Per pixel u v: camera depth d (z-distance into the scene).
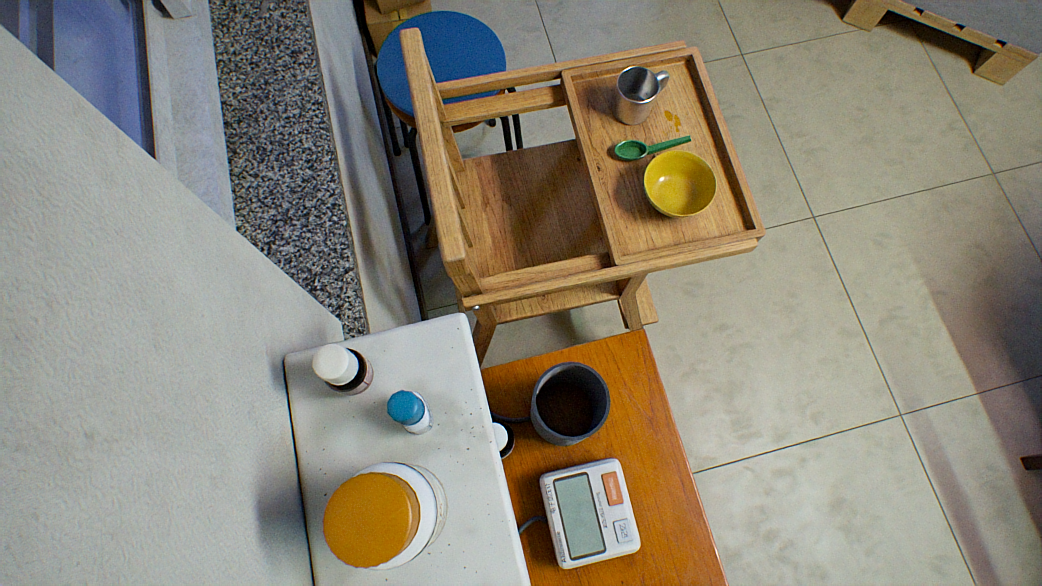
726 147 0.992
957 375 1.632
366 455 0.418
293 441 0.425
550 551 0.788
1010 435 1.585
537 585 0.775
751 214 0.955
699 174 0.957
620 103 0.979
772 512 1.515
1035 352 1.656
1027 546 1.501
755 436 1.572
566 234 1.176
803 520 1.511
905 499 1.531
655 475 0.820
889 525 1.511
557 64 1.031
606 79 1.049
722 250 0.930
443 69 1.316
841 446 1.569
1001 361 1.646
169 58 0.717
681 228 0.965
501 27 1.960
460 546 0.401
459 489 0.412
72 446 0.210
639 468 0.822
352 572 0.395
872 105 1.894
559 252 1.164
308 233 0.690
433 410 0.428
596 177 0.970
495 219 1.183
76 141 0.256
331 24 1.198
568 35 1.955
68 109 0.255
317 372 0.378
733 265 1.719
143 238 0.290
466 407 0.429
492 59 1.326
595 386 0.765
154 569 0.238
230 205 0.690
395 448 0.420
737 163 0.982
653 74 0.973
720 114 1.011
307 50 0.767
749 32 1.972
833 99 1.898
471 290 0.899
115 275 0.260
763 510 1.516
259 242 0.685
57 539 0.193
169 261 0.310
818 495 1.530
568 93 1.018
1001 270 1.729
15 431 0.187
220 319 0.354
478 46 1.336
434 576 0.395
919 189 1.805
